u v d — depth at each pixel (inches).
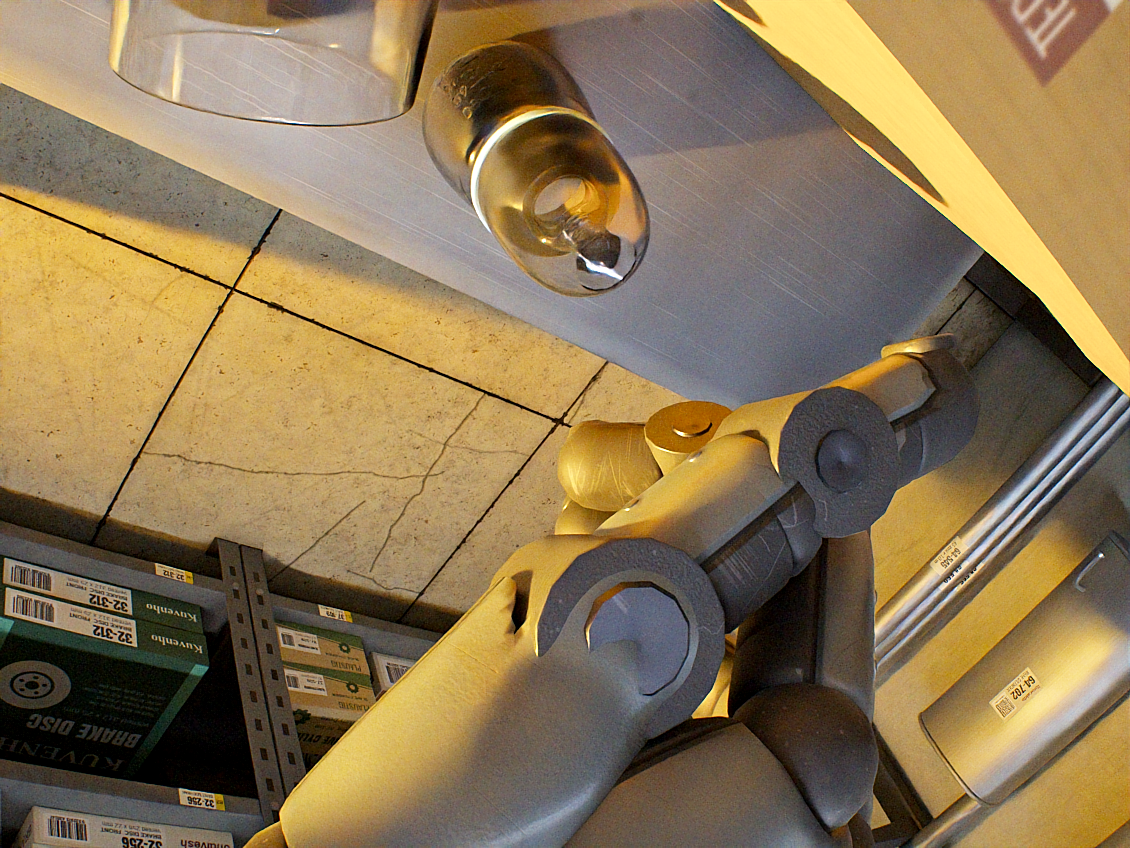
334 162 13.92
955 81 6.81
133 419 56.40
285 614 63.79
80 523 59.50
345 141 13.78
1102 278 8.79
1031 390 75.66
